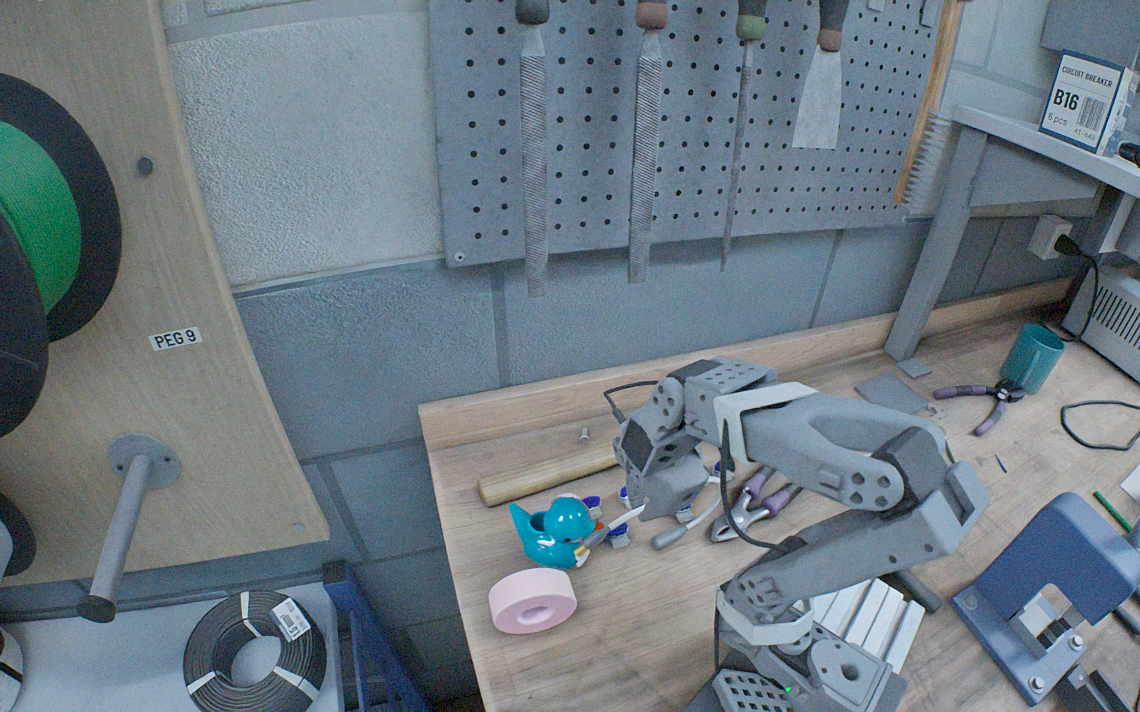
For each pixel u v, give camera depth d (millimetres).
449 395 566
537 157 381
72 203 265
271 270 415
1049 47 528
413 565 727
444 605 822
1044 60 564
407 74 365
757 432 245
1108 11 427
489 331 535
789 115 481
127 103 275
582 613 429
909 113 526
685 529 492
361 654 648
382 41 344
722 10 395
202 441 457
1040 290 918
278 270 418
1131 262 1170
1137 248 443
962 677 358
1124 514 485
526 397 577
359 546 666
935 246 646
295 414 509
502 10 346
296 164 374
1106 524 312
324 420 526
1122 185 374
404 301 482
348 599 662
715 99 447
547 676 381
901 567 190
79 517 446
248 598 584
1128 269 1132
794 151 509
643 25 348
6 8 198
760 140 489
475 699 1109
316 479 571
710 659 394
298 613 575
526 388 581
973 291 841
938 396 674
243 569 617
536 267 431
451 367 545
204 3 277
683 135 460
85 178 263
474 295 505
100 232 287
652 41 359
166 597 600
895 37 459
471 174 418
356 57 344
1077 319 839
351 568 688
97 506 448
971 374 734
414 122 390
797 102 475
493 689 369
